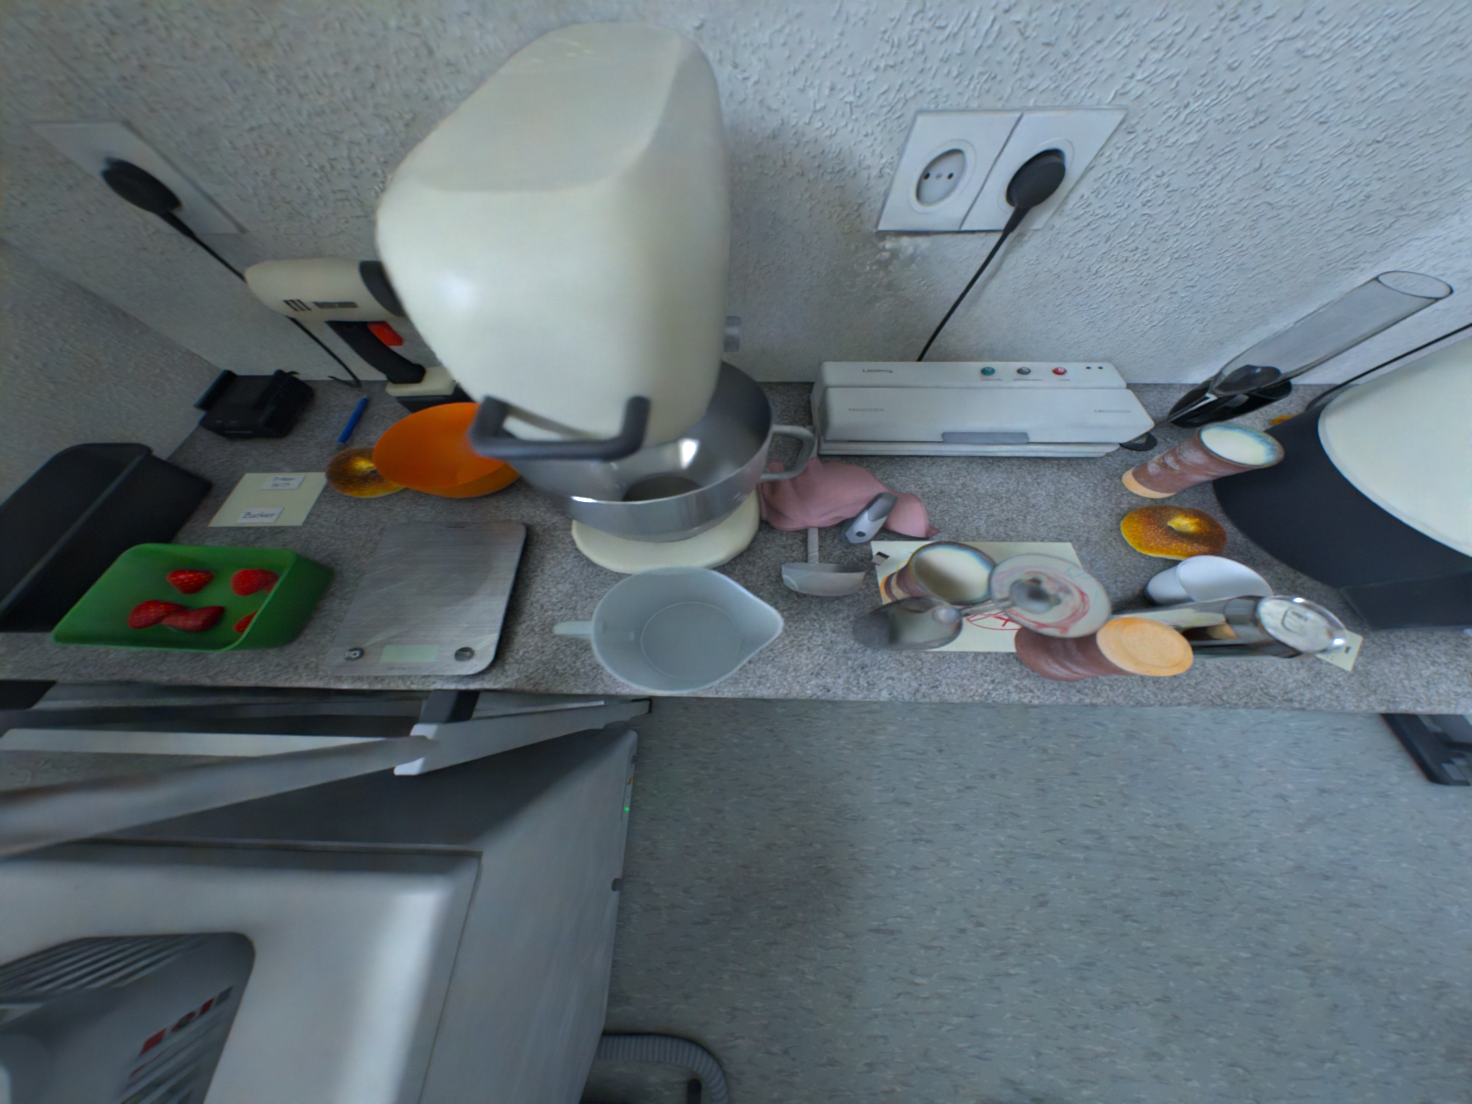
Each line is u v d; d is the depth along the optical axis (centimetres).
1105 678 35.9
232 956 28.7
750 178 32.9
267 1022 28.1
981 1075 79.6
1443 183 32.2
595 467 38.5
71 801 12.0
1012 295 42.6
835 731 110.4
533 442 13.4
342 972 29.3
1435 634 37.4
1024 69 26.6
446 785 56.2
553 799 53.9
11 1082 18.8
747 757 107.6
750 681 36.2
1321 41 25.2
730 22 24.9
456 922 32.8
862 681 36.1
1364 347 48.3
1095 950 88.2
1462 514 29.4
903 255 38.7
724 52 26.1
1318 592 39.6
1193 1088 78.4
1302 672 35.9
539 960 49.6
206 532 45.0
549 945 52.5
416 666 35.5
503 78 15.4
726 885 94.5
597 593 40.7
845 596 40.1
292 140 31.1
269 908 31.2
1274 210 34.3
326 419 53.6
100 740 30.3
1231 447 40.5
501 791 54.2
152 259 40.7
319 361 54.2
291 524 45.2
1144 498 45.4
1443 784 100.3
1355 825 98.4
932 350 50.1
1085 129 28.9
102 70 27.5
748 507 41.4
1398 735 107.0
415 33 25.6
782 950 88.9
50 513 40.5
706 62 18.1
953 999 84.8
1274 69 26.4
